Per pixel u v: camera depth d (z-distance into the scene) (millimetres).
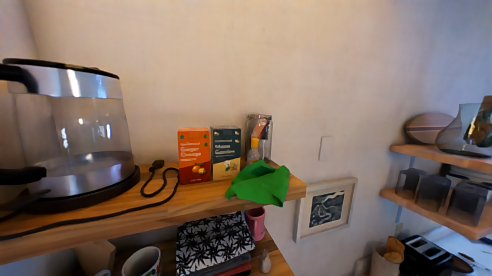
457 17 860
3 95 296
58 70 244
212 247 397
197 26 455
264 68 550
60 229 232
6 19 310
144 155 474
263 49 536
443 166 1163
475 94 1098
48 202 255
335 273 961
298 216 722
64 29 368
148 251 420
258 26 515
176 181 377
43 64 236
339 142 753
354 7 629
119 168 319
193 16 447
